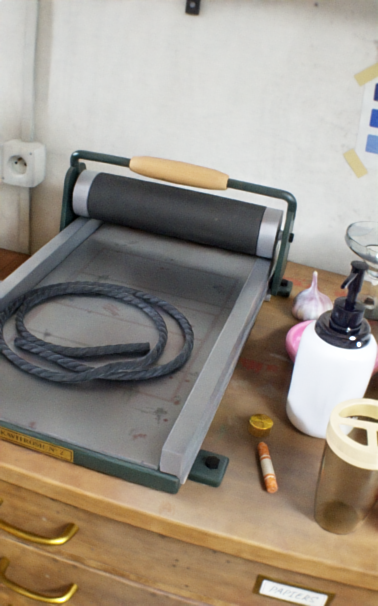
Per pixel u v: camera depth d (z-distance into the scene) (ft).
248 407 2.463
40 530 2.279
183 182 3.024
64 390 2.270
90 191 3.169
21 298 2.696
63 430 2.096
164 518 1.964
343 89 3.068
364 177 3.245
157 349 2.486
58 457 2.091
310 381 2.216
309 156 3.285
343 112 3.123
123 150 3.581
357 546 1.912
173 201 3.086
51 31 3.365
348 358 2.130
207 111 3.337
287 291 3.193
